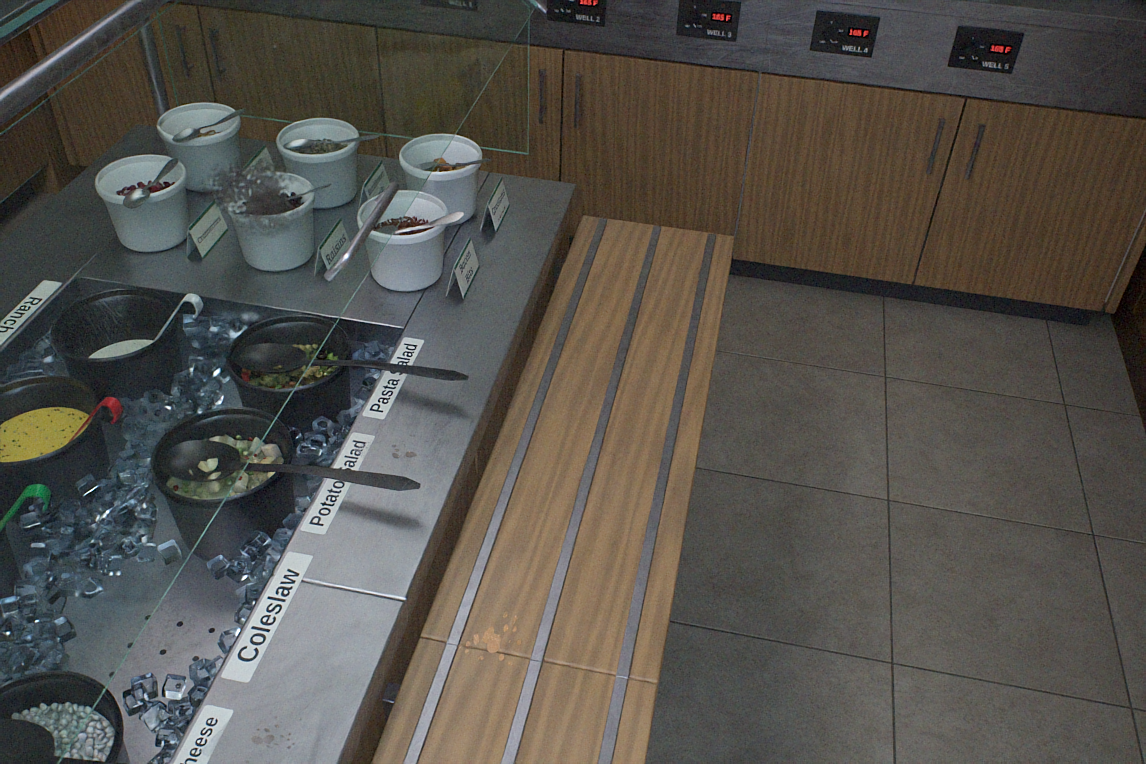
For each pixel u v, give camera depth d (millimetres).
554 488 1369
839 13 2547
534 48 2765
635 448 1431
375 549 1204
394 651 1136
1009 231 2821
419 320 1529
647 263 1761
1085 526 2443
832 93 2681
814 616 2220
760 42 2637
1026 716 2058
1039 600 2275
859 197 2846
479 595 1235
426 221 1604
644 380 1539
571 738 1100
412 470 1301
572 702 1132
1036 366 2886
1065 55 2510
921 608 2247
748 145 2837
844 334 2962
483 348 1486
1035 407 2755
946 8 2478
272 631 1114
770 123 2765
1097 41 2476
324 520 1233
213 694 1055
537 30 2733
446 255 1658
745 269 3141
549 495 1360
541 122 2847
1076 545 2398
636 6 2642
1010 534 2416
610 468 1400
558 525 1321
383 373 1437
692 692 2071
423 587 1258
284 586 1159
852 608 2240
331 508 1248
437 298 1571
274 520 1310
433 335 1504
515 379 1618
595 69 2768
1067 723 2049
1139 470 2591
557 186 1831
